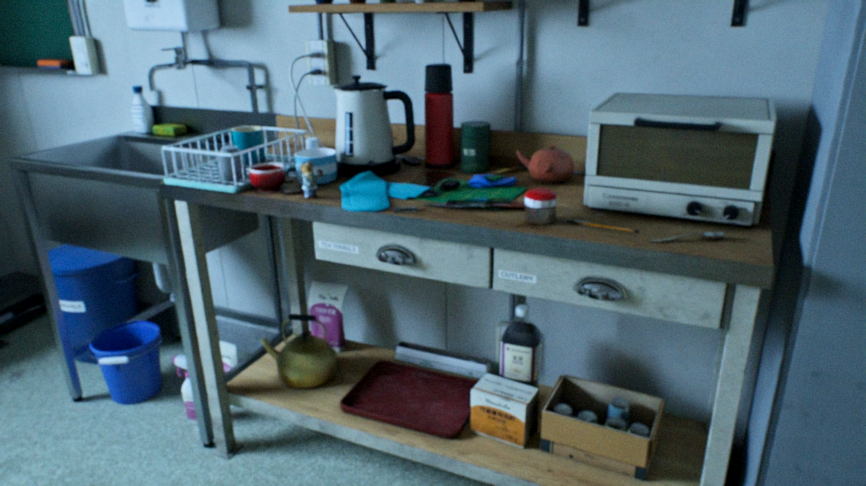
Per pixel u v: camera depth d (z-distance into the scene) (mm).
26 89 2518
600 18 1535
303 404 1828
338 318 2058
